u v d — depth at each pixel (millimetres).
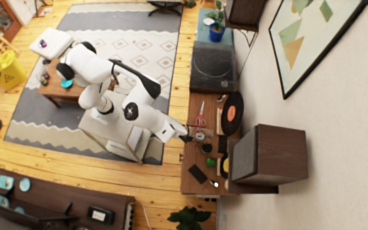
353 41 415
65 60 774
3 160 1933
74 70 796
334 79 501
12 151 1996
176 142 2199
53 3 3266
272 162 561
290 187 693
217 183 1246
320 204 500
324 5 514
